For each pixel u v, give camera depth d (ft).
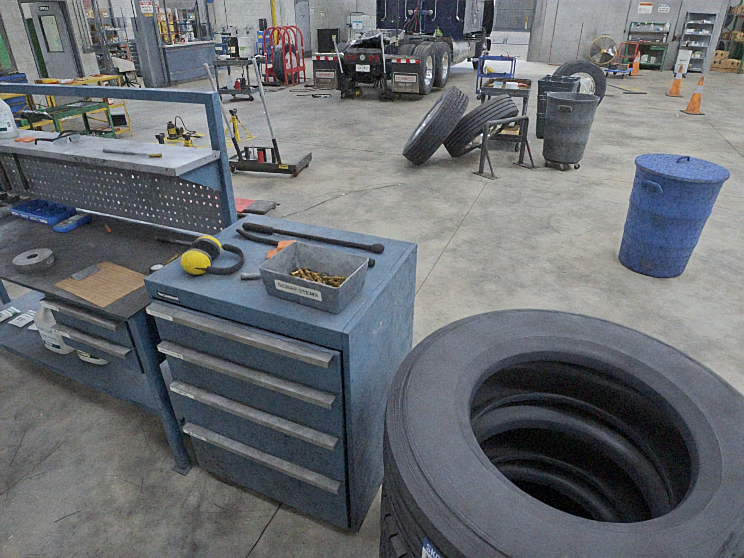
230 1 57.701
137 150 6.147
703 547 2.805
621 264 11.959
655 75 47.293
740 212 15.030
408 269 5.551
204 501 6.254
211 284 4.901
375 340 4.908
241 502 6.247
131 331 5.444
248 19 57.905
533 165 19.023
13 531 5.800
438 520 3.103
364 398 4.951
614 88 38.654
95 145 6.435
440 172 18.590
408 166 19.297
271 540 5.786
